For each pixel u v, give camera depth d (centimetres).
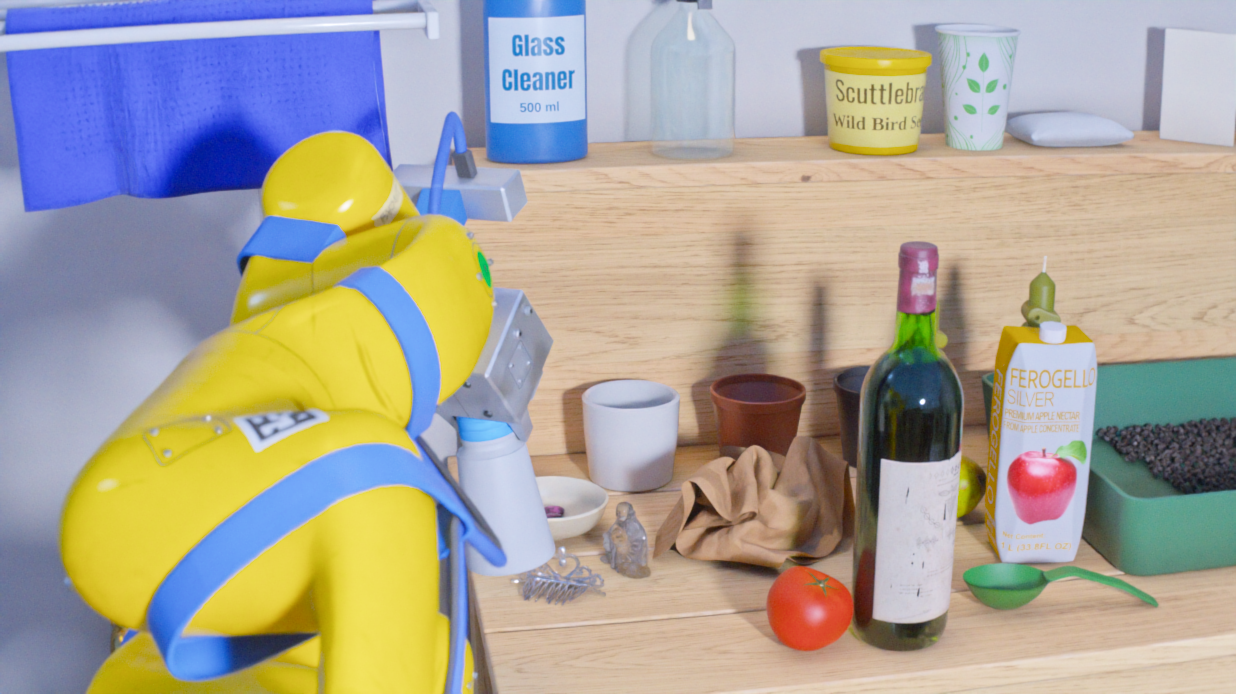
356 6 109.0
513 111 138.8
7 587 155.1
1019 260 159.5
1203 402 160.8
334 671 54.5
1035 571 124.6
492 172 100.5
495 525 107.5
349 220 87.2
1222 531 127.5
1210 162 147.6
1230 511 126.8
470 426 106.7
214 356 68.5
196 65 108.4
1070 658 116.3
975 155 144.3
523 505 107.9
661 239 152.8
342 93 110.5
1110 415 159.2
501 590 128.6
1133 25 157.0
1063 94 158.0
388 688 55.2
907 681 114.5
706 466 133.1
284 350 70.6
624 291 153.8
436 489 60.3
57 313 148.0
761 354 157.9
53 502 153.3
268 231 87.0
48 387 149.9
